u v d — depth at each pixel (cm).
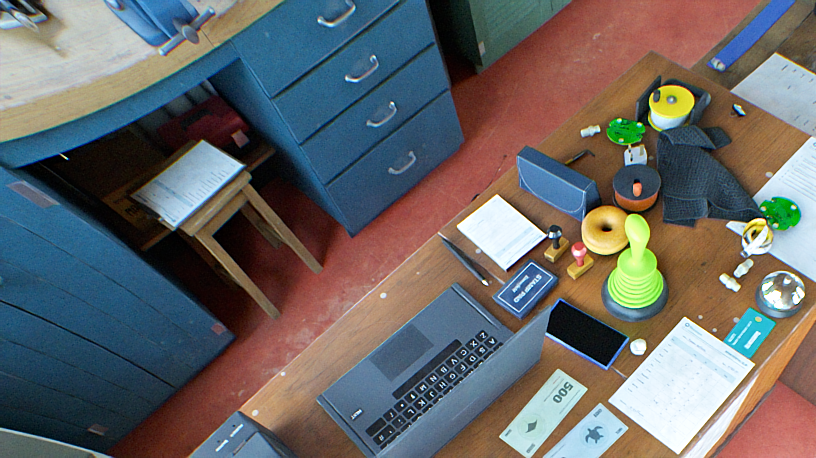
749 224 101.1
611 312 98.2
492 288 102.6
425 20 185.7
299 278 225.8
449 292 101.3
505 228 106.1
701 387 92.3
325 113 180.1
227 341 208.3
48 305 159.4
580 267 100.5
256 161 207.5
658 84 112.0
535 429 92.1
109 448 205.2
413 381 95.5
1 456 170.8
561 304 99.0
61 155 197.2
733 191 104.3
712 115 113.2
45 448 175.8
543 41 264.2
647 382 93.4
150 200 175.6
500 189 110.6
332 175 197.3
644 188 102.7
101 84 140.5
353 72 178.4
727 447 186.5
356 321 102.4
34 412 175.1
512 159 238.6
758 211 100.6
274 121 179.8
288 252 231.1
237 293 225.9
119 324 173.6
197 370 212.7
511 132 244.2
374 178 212.2
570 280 101.8
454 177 237.7
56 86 138.5
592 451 90.0
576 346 95.9
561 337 96.7
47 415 177.7
